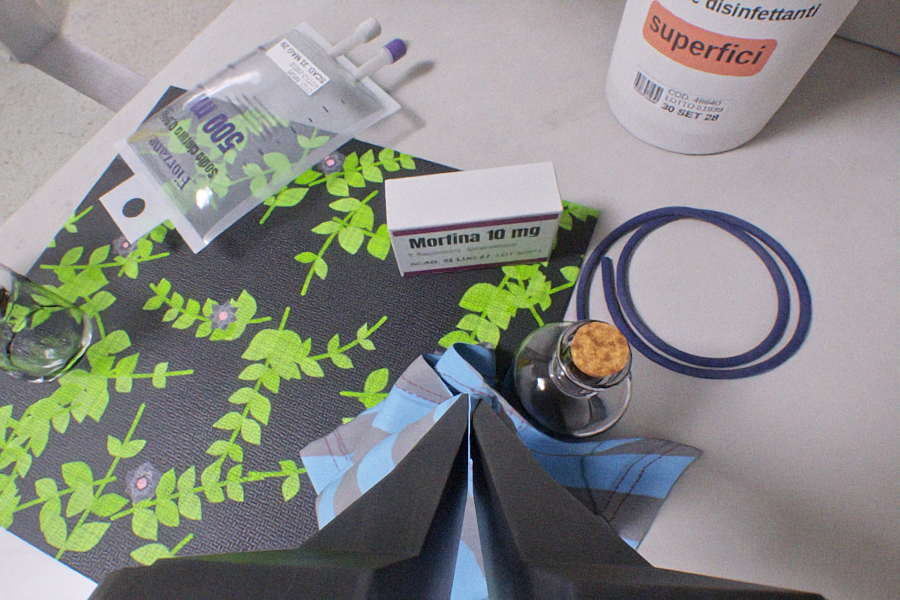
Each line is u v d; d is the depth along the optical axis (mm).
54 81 1711
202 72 391
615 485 253
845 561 235
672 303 288
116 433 287
